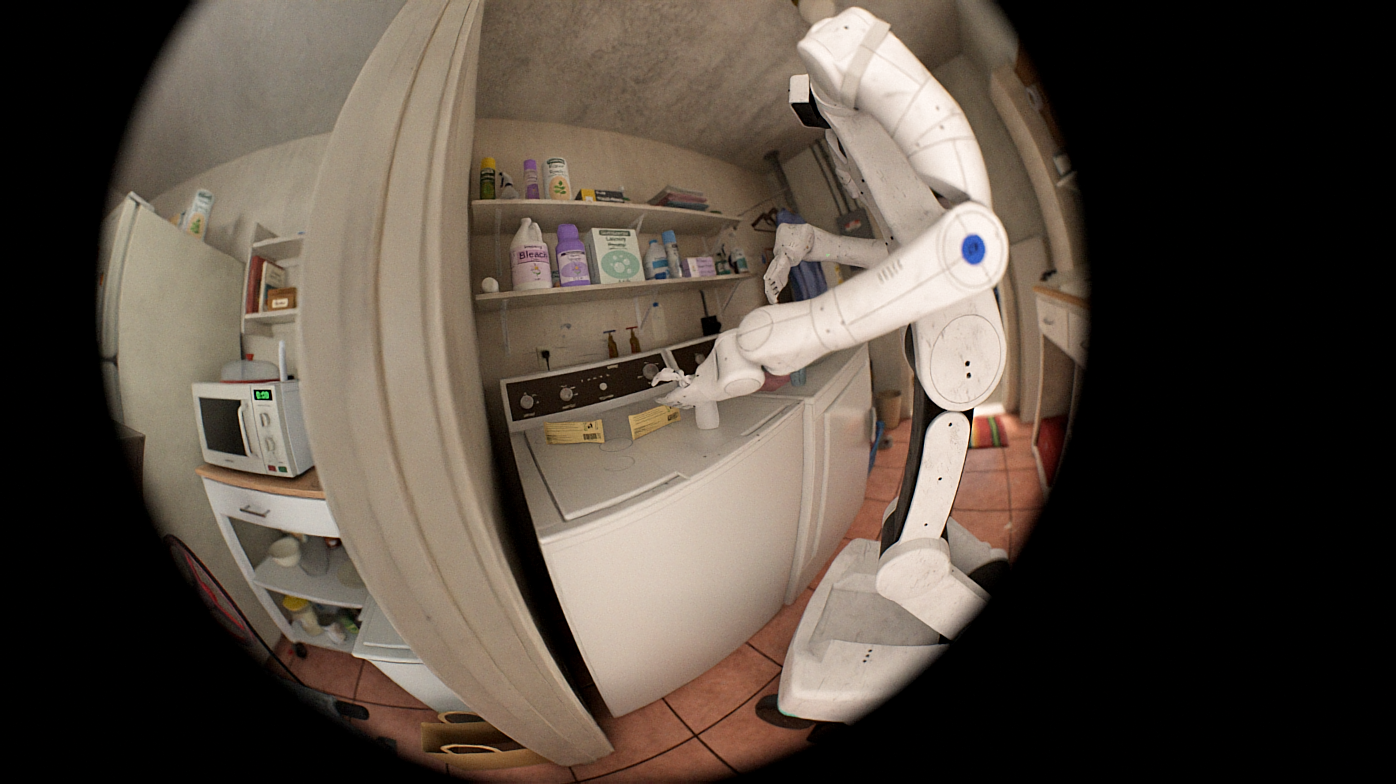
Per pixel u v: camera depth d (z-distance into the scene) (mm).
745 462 420
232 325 487
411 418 174
